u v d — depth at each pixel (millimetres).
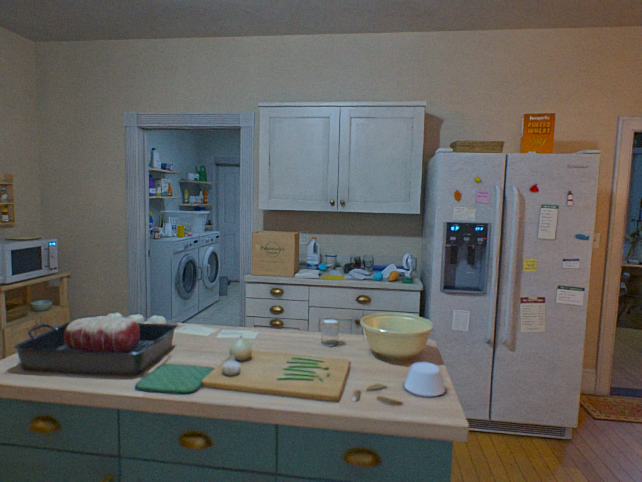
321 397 1194
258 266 3087
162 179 5771
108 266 3888
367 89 3439
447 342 2718
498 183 2589
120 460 1262
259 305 3075
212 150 7309
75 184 3857
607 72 3195
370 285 2933
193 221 5628
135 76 3689
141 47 3658
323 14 3071
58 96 3801
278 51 3506
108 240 3864
